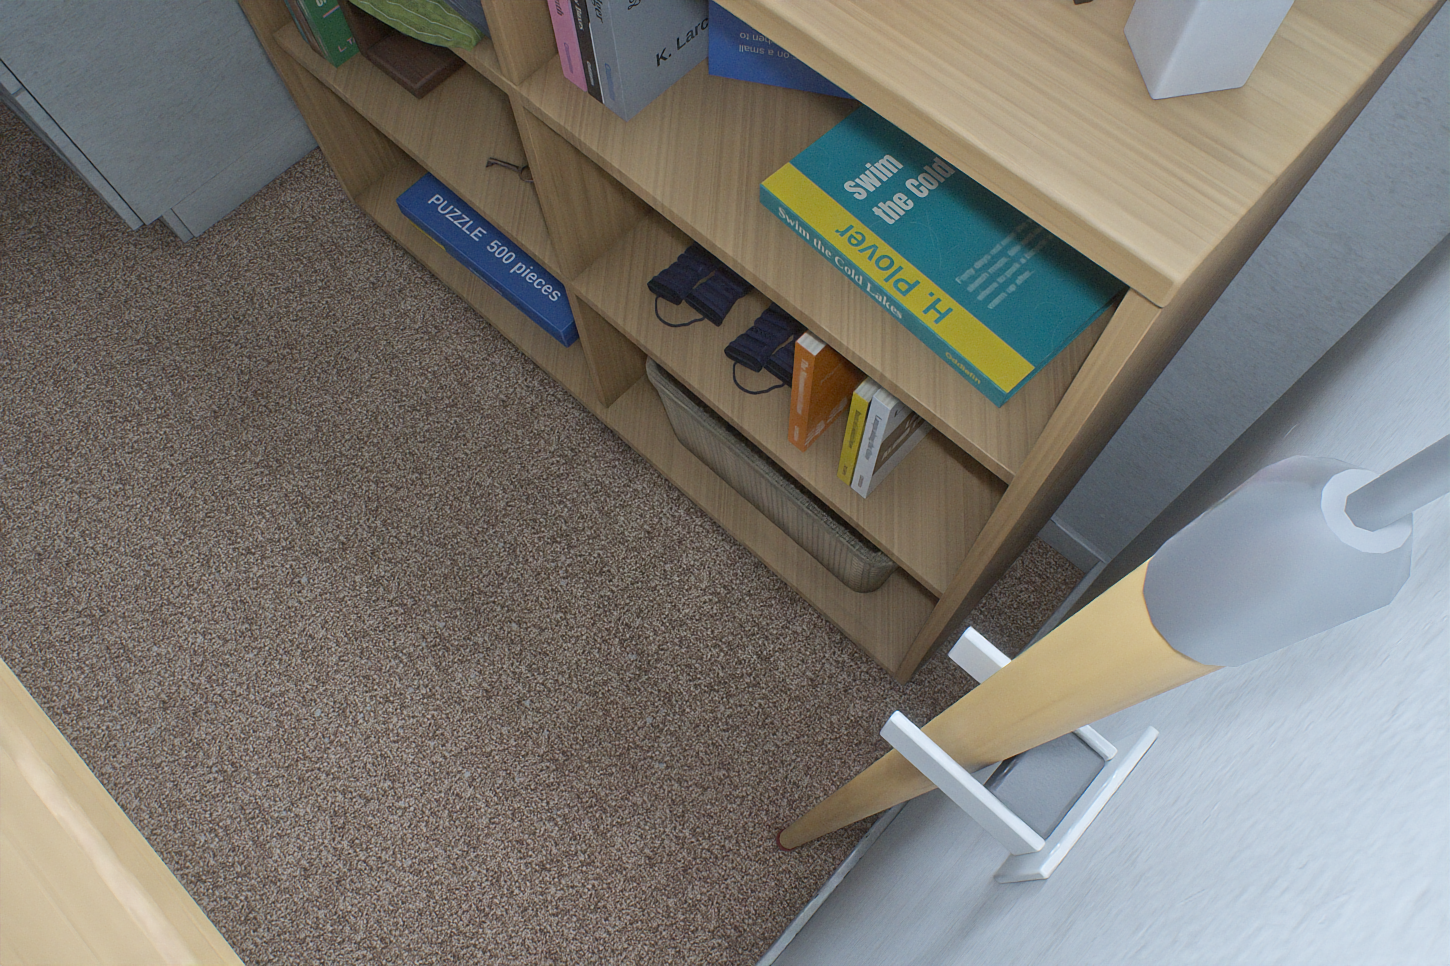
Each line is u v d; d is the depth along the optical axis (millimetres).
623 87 815
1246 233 585
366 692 1354
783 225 806
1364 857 140
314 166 1685
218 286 1601
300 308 1582
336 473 1475
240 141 1582
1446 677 161
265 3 1250
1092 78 486
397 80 1236
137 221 1540
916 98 484
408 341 1555
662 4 784
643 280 1133
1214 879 182
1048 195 464
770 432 1059
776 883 1254
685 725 1329
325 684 1360
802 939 1032
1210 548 155
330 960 1233
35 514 1462
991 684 285
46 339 1571
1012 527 755
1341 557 136
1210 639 165
